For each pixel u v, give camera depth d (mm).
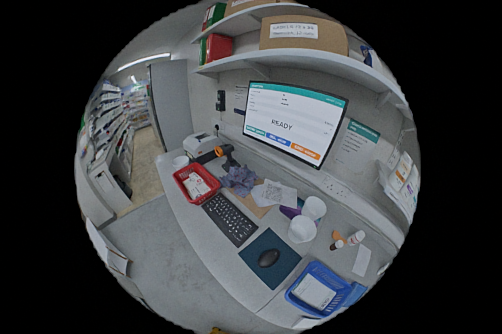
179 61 928
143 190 1552
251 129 548
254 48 455
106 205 849
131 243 844
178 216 466
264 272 318
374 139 283
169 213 1337
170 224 1219
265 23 191
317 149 375
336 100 269
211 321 388
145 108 3832
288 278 297
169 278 706
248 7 149
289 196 607
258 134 531
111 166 1215
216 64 433
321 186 505
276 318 160
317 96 305
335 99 270
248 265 338
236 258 359
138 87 2910
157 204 1408
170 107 1211
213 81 828
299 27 149
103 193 810
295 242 406
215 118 1002
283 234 443
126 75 1316
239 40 473
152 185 1669
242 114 765
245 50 496
